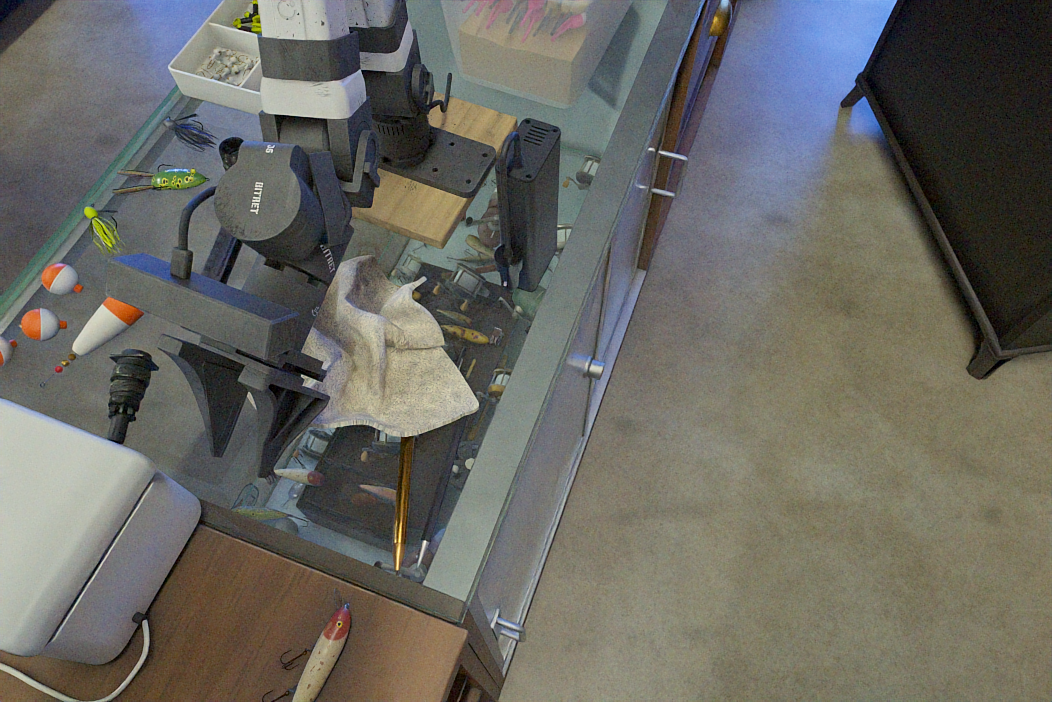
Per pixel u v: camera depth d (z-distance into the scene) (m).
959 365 1.714
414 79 0.689
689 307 1.804
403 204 0.782
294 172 0.482
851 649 1.432
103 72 2.242
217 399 0.565
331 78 0.515
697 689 1.405
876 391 1.687
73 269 0.751
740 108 2.114
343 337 0.710
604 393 1.569
